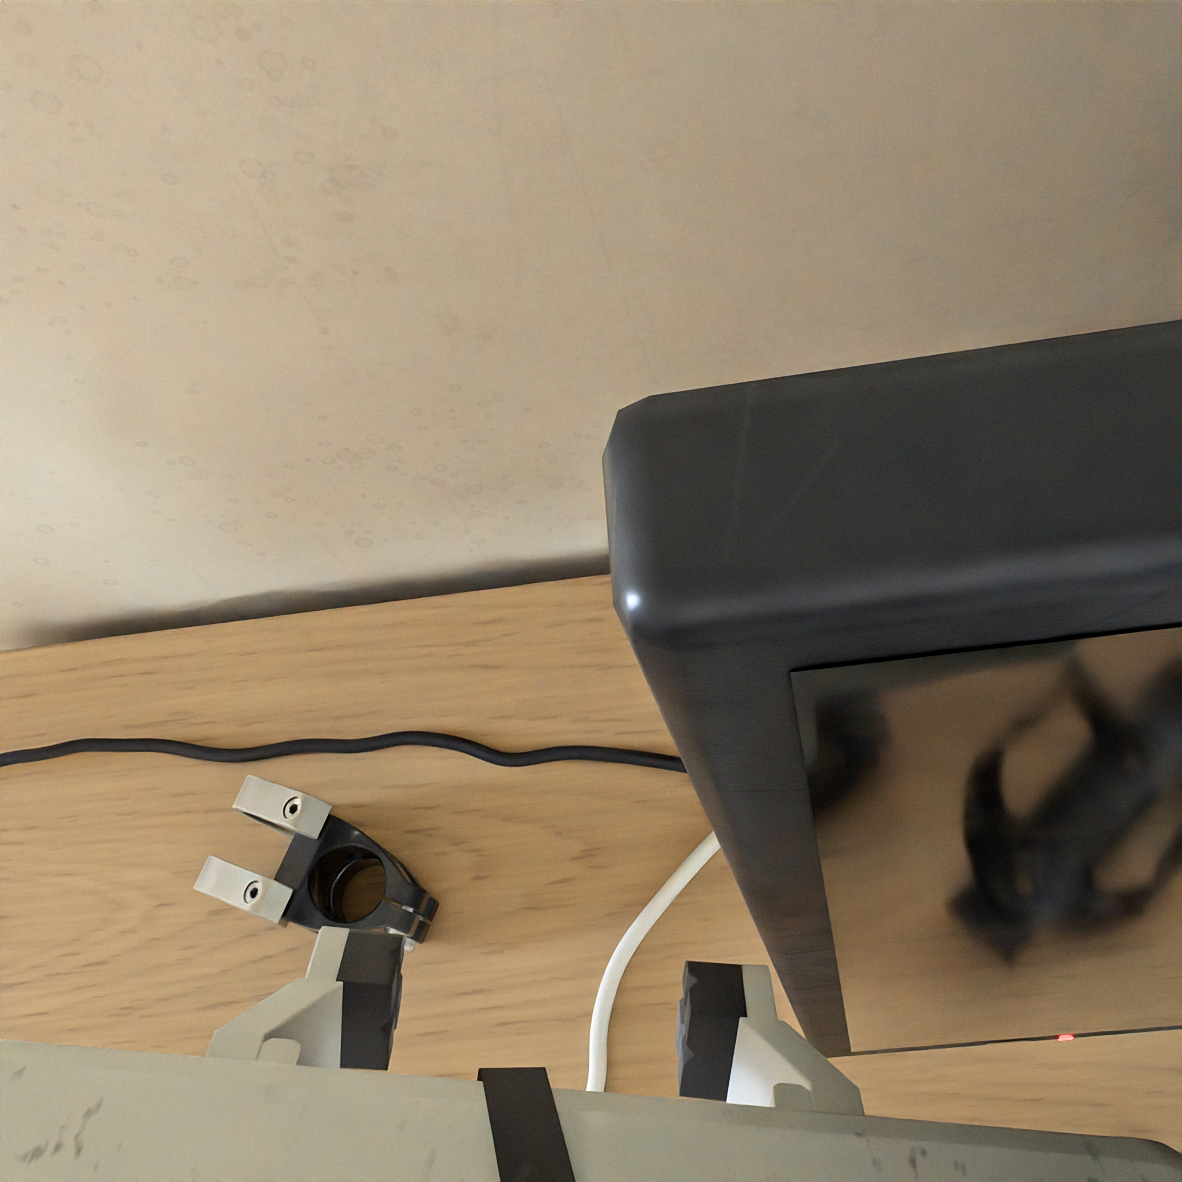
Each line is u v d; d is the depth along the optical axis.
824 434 0.128
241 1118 0.211
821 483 0.127
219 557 0.657
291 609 0.717
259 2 0.362
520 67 0.389
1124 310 0.516
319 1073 0.222
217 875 0.589
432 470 0.594
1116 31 0.390
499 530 0.649
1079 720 0.154
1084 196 0.455
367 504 0.618
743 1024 0.255
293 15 0.367
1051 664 0.136
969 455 0.125
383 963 0.261
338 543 0.651
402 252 0.459
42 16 0.362
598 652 0.653
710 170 0.432
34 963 0.648
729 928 0.603
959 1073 0.570
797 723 0.150
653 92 0.400
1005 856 0.215
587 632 0.657
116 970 0.641
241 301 0.478
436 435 0.567
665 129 0.414
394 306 0.486
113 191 0.424
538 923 0.617
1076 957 0.318
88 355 0.501
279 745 0.657
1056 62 0.400
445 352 0.514
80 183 0.420
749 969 0.268
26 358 0.501
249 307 0.481
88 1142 0.205
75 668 0.695
